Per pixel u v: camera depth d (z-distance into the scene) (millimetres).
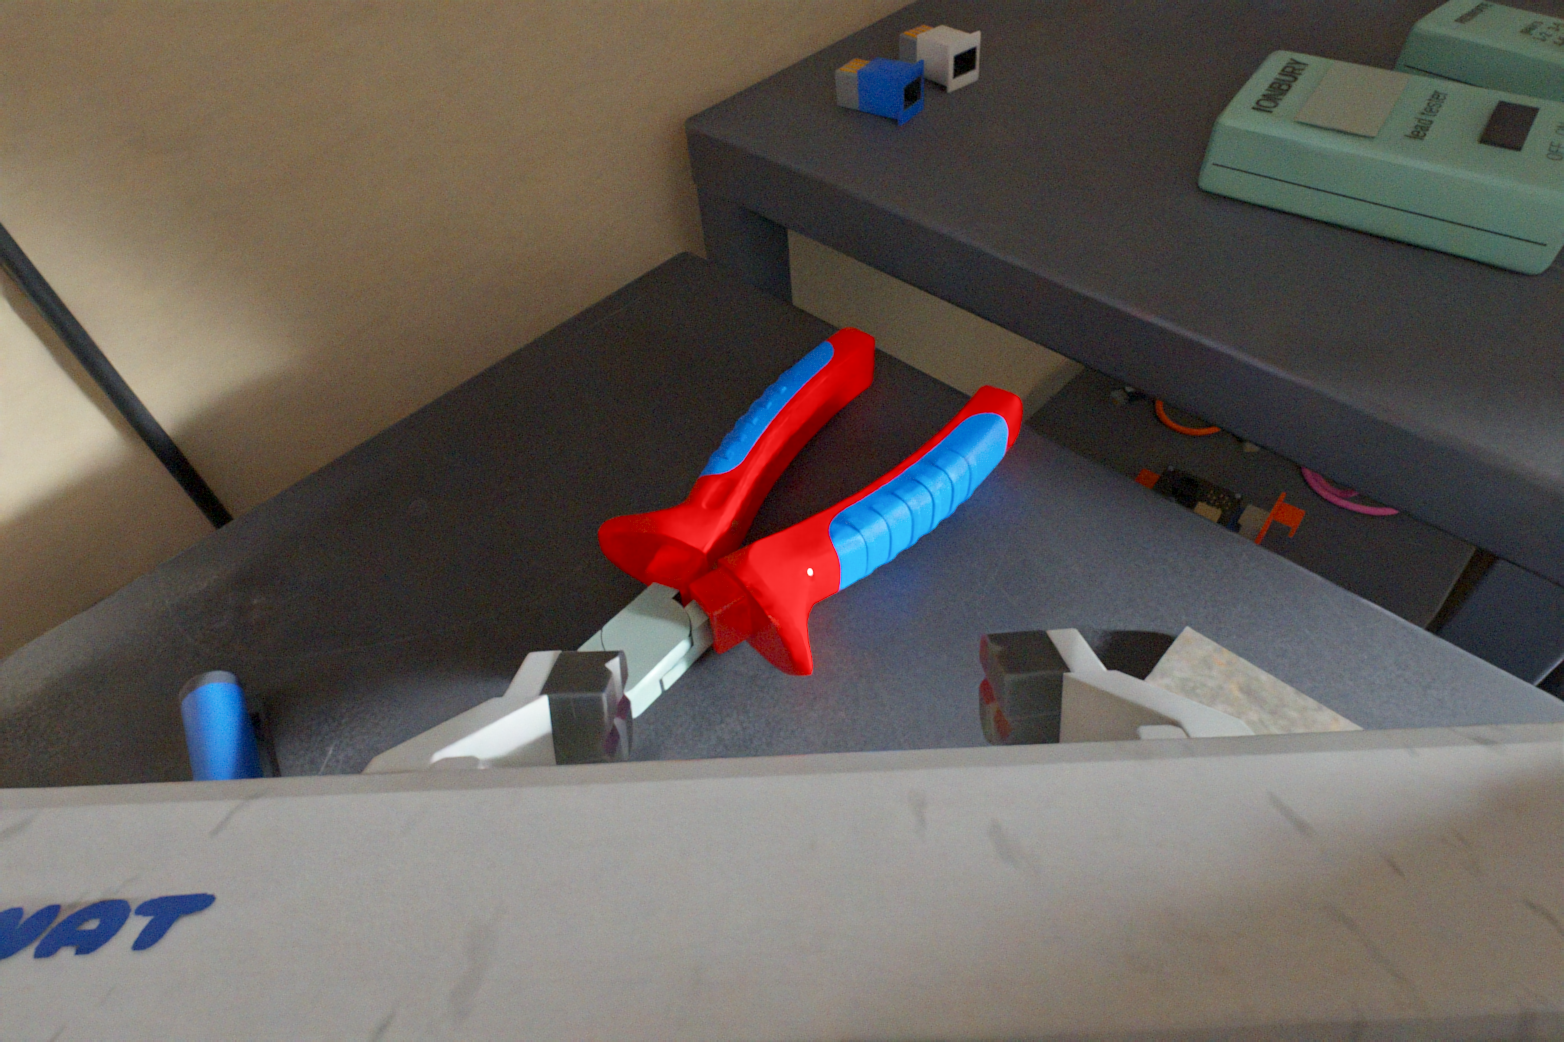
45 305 263
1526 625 254
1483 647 267
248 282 309
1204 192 320
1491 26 332
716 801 90
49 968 73
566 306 414
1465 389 250
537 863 83
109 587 326
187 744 209
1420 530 733
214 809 92
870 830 85
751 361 301
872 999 67
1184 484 749
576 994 69
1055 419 838
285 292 320
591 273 416
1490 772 90
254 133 289
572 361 305
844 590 238
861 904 76
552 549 253
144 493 318
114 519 315
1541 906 73
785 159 351
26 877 84
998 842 83
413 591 246
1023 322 314
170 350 302
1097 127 354
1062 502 254
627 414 287
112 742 220
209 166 284
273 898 80
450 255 359
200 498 325
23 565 301
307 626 240
